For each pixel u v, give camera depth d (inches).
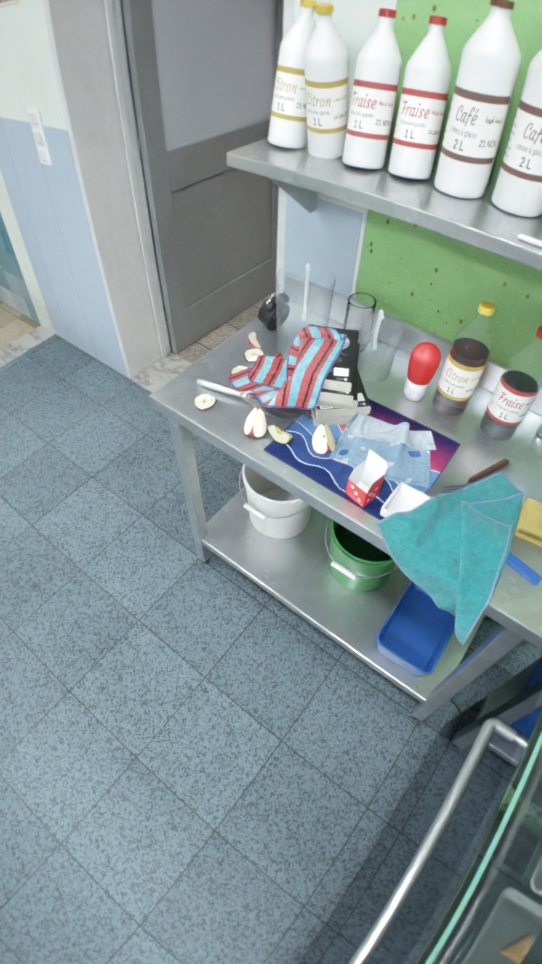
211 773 57.61
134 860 51.35
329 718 61.98
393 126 39.73
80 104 63.01
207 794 56.13
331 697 63.62
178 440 52.80
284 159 38.99
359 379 47.09
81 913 47.50
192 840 52.96
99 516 80.37
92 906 48.06
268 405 43.80
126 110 69.13
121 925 47.07
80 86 61.46
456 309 47.45
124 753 58.63
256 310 118.22
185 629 68.91
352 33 36.34
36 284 101.46
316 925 47.82
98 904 48.24
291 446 44.41
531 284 41.28
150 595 71.97
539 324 43.08
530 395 40.69
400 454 43.46
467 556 37.24
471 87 29.33
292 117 38.50
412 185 36.25
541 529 38.02
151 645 67.35
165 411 48.17
